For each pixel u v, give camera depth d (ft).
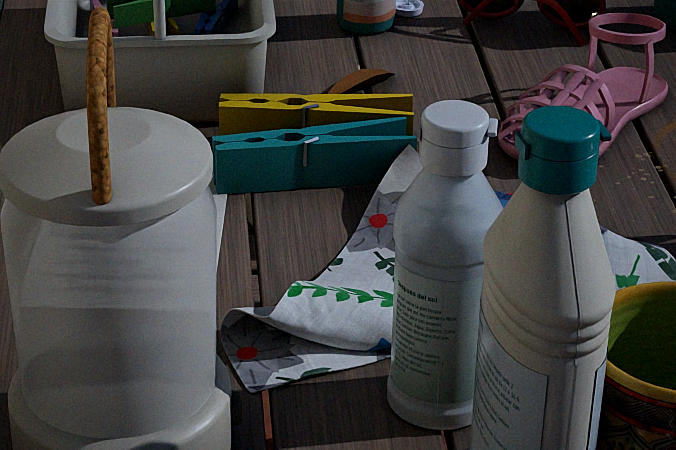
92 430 2.456
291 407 2.749
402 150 3.345
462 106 2.518
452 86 3.754
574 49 3.929
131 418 2.448
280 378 2.805
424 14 4.084
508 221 2.235
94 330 2.360
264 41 3.508
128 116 2.406
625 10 4.125
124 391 2.420
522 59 3.879
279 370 2.824
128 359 2.392
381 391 2.789
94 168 2.238
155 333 2.386
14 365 2.835
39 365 2.437
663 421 2.348
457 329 2.598
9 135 3.528
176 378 2.451
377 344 2.861
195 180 2.333
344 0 3.950
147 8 3.846
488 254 2.280
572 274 2.171
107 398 2.423
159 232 2.322
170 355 2.422
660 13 4.035
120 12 3.818
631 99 3.656
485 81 3.779
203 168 2.357
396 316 2.647
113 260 2.305
